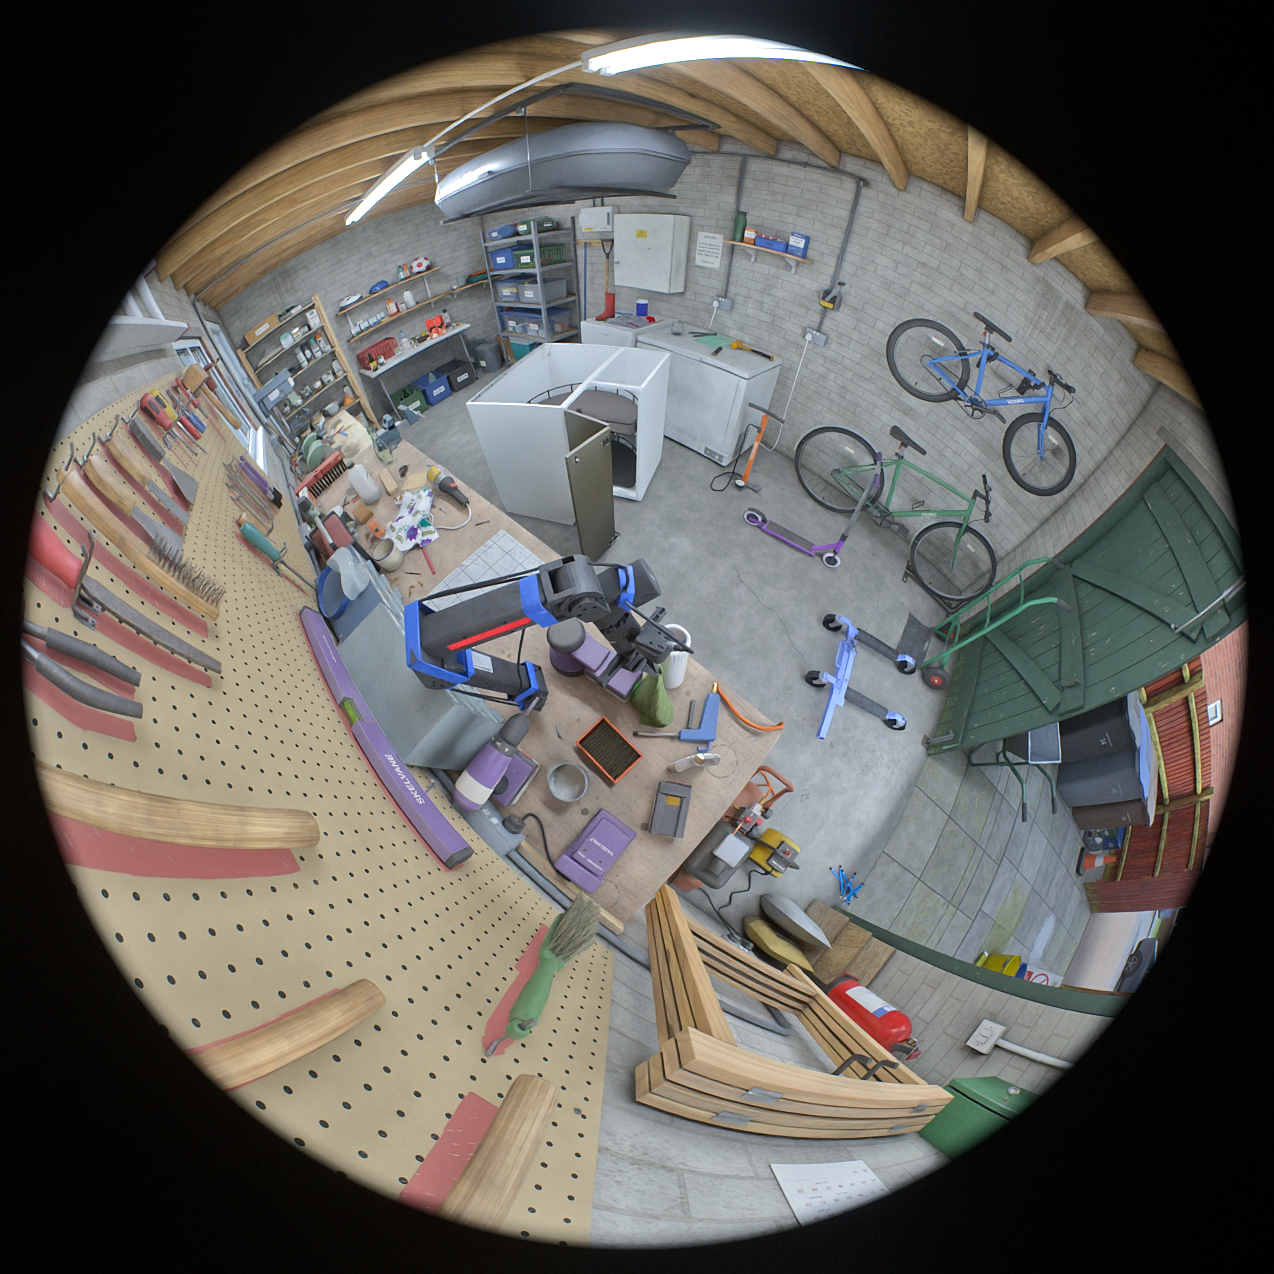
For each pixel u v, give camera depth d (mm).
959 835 1356
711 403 2007
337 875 192
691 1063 151
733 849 971
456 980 190
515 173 457
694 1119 116
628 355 1713
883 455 1904
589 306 2392
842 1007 521
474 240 1908
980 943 958
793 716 1703
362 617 638
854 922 1058
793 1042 367
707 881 962
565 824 707
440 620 418
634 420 1711
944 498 1736
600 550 1915
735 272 1474
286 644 394
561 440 1532
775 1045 341
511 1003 203
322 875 176
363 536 1036
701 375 1867
